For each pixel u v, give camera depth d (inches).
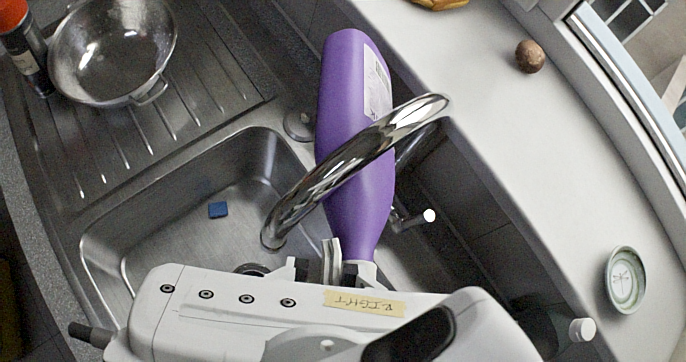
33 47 18.89
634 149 20.39
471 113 19.47
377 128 11.47
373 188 12.89
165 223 28.43
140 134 23.98
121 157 23.16
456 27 21.47
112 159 23.06
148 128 24.37
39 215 20.25
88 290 19.72
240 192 31.07
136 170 23.25
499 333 4.01
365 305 8.29
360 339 6.56
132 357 6.18
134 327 6.32
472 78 20.34
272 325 7.38
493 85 20.55
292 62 28.21
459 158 22.67
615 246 18.99
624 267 18.27
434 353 3.97
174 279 8.05
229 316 7.41
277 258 29.96
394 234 25.52
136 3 23.86
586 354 20.94
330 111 13.59
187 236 28.87
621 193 20.45
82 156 22.56
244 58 27.63
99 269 22.41
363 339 6.61
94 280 20.35
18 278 46.38
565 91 22.03
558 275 17.90
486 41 21.68
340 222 12.68
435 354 3.96
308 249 30.77
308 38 29.02
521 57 20.80
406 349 4.34
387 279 24.42
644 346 17.26
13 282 45.86
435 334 4.22
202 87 26.28
